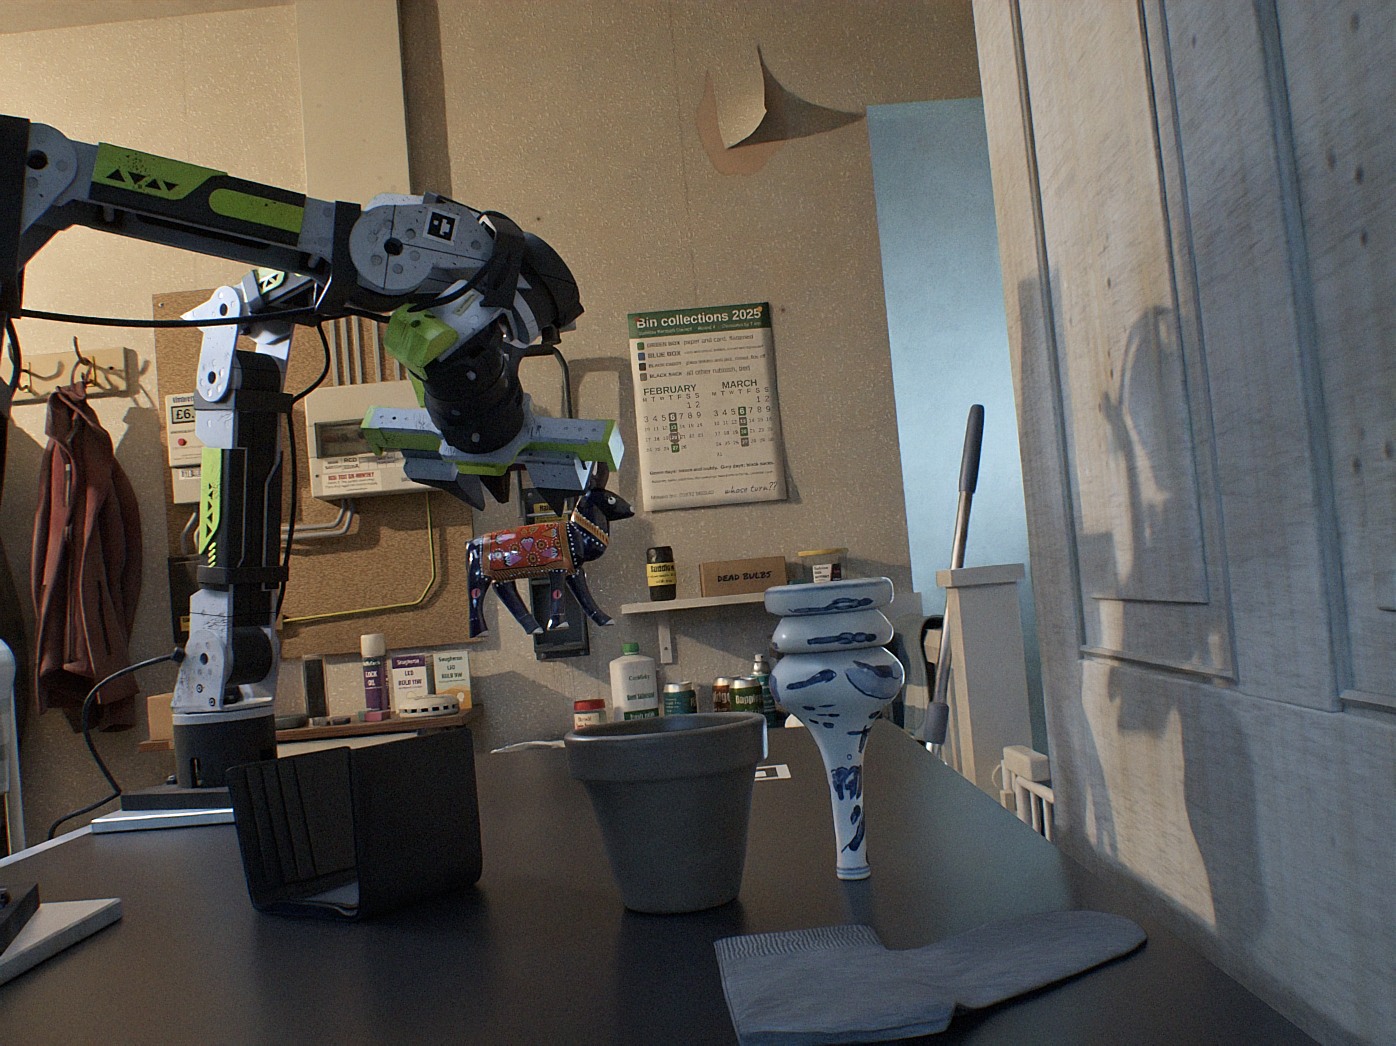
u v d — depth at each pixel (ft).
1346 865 1.755
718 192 9.478
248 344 9.317
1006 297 3.448
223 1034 1.884
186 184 2.612
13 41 9.440
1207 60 1.980
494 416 2.970
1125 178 2.431
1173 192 2.225
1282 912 1.984
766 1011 1.700
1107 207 2.554
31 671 9.253
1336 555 1.742
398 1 9.413
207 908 2.755
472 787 2.774
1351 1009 1.769
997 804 3.167
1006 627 6.638
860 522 9.397
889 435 9.426
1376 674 1.665
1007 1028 1.639
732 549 9.373
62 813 9.215
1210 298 2.065
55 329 9.357
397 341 2.823
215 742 4.090
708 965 2.038
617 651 9.330
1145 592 2.540
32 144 2.509
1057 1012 1.679
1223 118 1.944
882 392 9.438
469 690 8.955
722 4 9.537
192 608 4.173
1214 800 2.241
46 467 8.840
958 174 10.304
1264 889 2.049
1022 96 3.096
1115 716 2.794
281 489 4.238
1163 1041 1.541
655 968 2.047
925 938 2.078
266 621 4.235
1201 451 2.210
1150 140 2.279
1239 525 2.032
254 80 9.457
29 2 9.007
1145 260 2.351
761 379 9.422
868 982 1.785
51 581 8.562
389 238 2.768
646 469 9.376
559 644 9.305
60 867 3.394
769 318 9.437
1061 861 2.513
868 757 4.177
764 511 9.388
